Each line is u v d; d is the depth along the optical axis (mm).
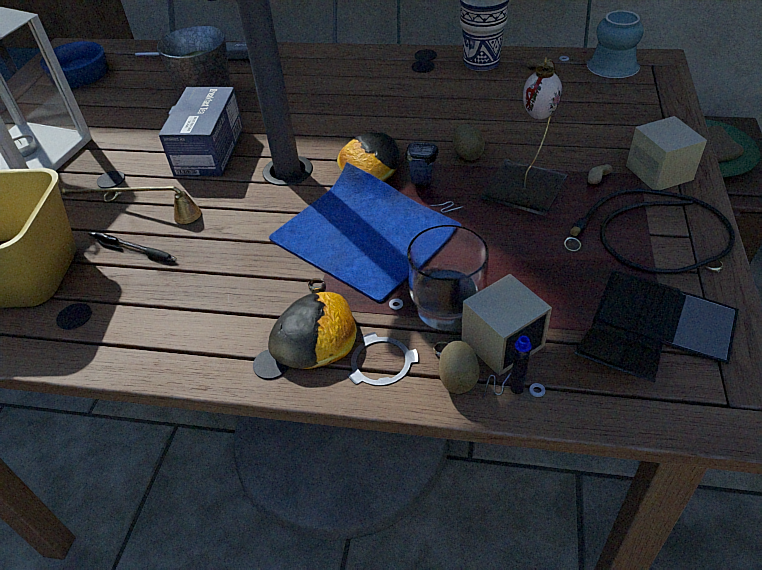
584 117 1003
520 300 665
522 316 650
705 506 1319
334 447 1380
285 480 1345
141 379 704
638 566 904
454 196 888
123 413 1563
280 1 1635
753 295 733
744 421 624
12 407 1600
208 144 916
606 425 630
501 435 633
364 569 1274
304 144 999
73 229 894
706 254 782
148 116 1085
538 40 1598
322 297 719
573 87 1065
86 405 1586
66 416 1567
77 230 895
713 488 1350
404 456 1366
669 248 794
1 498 1133
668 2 1487
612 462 1398
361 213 868
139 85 1161
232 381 694
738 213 1355
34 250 744
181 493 1410
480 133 918
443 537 1308
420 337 721
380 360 702
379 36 1658
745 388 649
